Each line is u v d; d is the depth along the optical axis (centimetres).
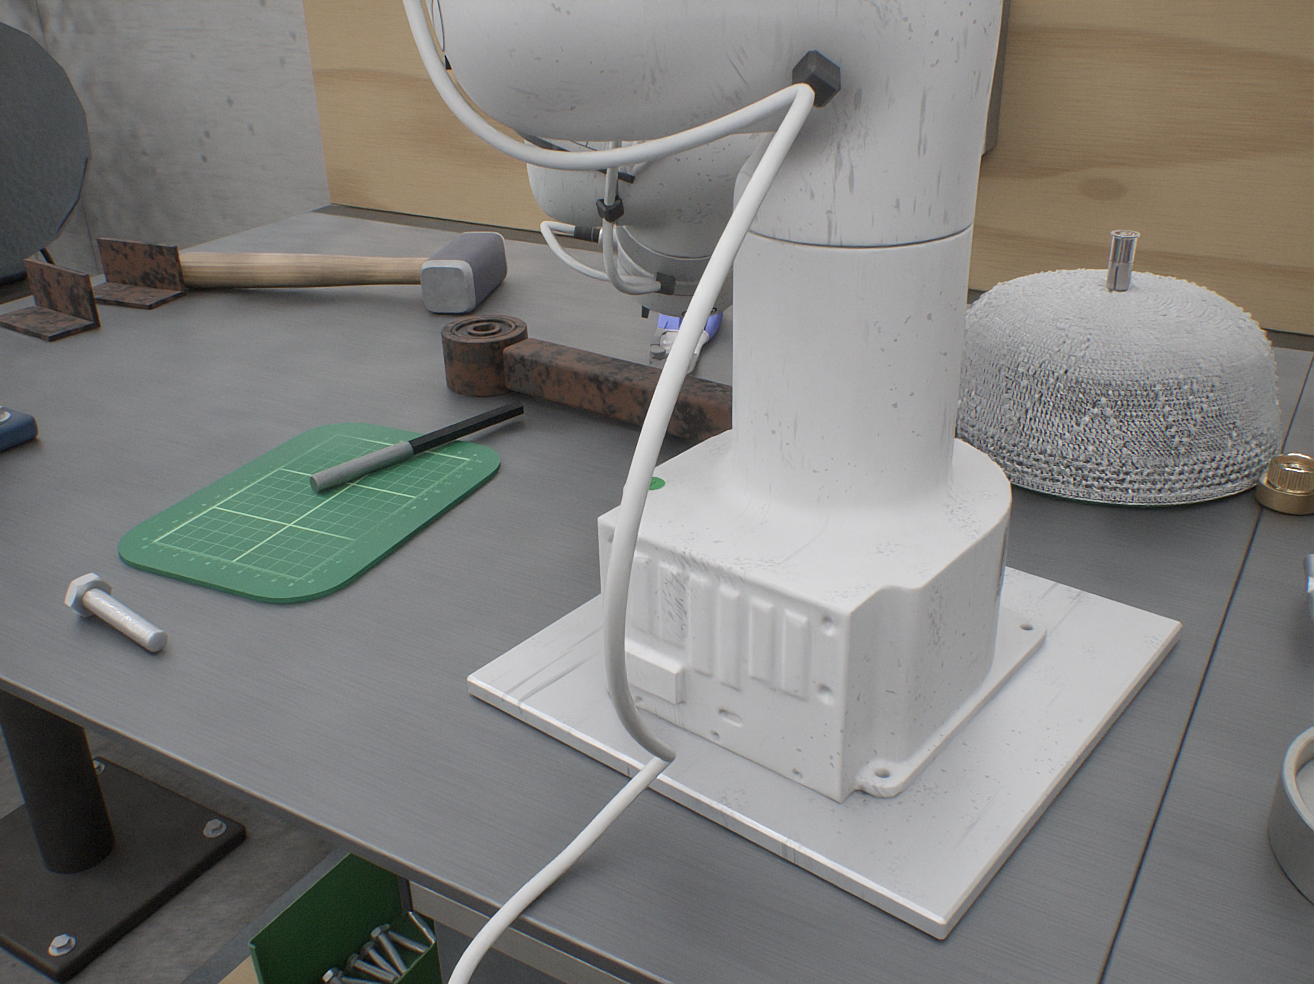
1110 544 58.1
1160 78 81.3
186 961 153.0
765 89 36.0
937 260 39.0
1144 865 39.4
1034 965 35.9
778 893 38.7
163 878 162.6
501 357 76.2
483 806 42.8
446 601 55.1
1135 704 47.0
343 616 54.2
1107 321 62.2
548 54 34.1
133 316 93.6
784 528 42.5
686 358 28.5
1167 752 44.4
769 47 35.0
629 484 27.9
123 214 145.5
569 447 69.7
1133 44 81.4
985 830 39.7
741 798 41.4
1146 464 60.7
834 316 39.2
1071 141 85.8
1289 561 56.3
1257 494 61.4
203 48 128.0
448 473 66.4
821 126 37.8
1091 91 83.8
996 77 84.9
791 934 37.2
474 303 91.6
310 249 109.7
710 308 29.2
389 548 59.0
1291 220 80.6
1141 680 47.4
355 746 45.9
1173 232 84.6
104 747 192.0
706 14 34.1
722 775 42.5
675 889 39.0
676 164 59.9
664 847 40.7
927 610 39.7
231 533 60.8
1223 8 77.9
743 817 40.6
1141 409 59.9
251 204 133.4
